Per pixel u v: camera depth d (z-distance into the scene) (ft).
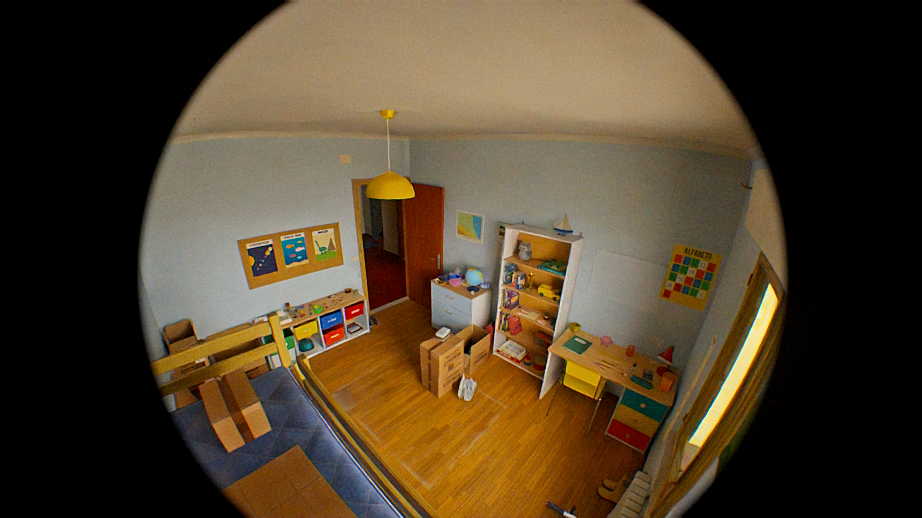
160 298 8.104
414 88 3.744
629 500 4.709
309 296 12.568
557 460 8.107
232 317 10.271
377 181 5.986
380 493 3.340
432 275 15.122
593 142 8.546
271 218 10.452
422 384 10.847
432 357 9.812
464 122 7.538
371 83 3.443
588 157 8.784
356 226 13.319
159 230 7.626
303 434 4.014
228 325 10.219
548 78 2.953
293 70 2.681
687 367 7.721
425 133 11.783
